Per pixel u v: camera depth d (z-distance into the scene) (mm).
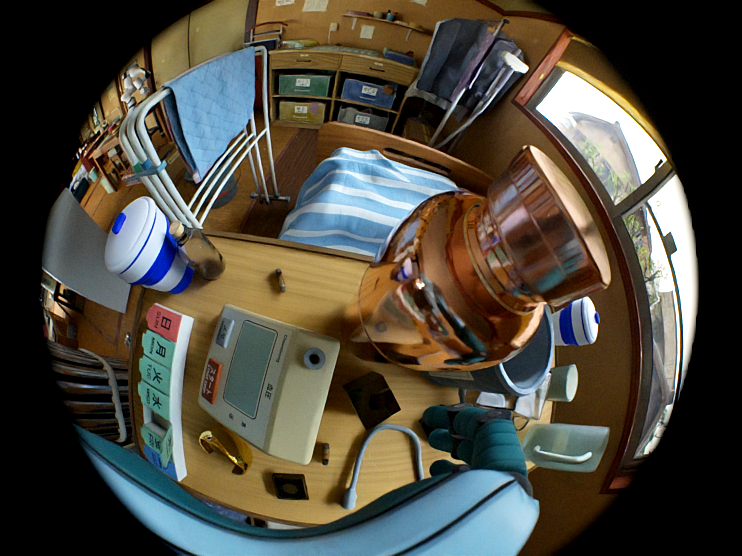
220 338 162
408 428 212
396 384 228
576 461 88
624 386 163
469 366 62
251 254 237
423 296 57
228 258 227
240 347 159
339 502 155
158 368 134
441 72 697
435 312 56
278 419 131
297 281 241
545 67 278
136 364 138
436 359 66
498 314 54
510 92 617
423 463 197
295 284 239
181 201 337
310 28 663
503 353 54
